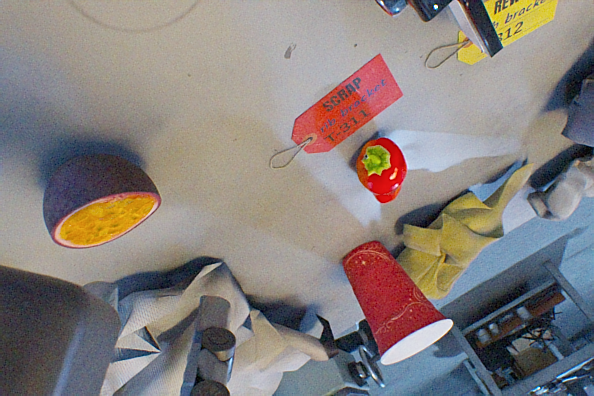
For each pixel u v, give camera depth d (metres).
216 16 0.233
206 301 0.193
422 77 0.336
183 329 0.423
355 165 0.387
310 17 0.257
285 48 0.266
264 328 0.502
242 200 0.359
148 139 0.275
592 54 0.408
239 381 0.512
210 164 0.314
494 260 3.698
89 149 0.263
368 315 0.484
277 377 0.598
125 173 0.247
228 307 0.193
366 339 1.890
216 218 0.363
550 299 4.582
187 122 0.278
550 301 4.575
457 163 0.460
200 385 0.155
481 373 4.311
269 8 0.242
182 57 0.243
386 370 5.320
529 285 5.000
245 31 0.247
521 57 0.368
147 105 0.257
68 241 0.254
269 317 0.562
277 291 0.514
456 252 0.498
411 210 0.498
